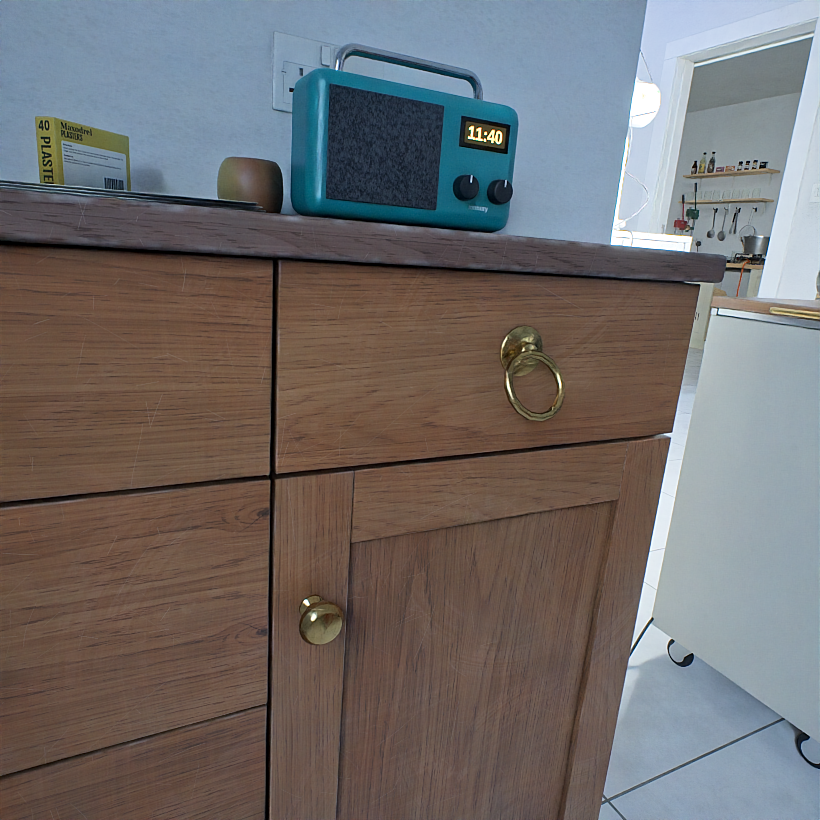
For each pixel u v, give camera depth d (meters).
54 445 0.360
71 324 0.348
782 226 3.095
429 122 0.660
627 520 0.614
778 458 1.048
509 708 0.620
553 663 0.633
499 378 0.495
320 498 0.450
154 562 0.406
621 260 0.503
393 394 0.455
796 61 5.127
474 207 0.713
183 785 0.461
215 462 0.407
